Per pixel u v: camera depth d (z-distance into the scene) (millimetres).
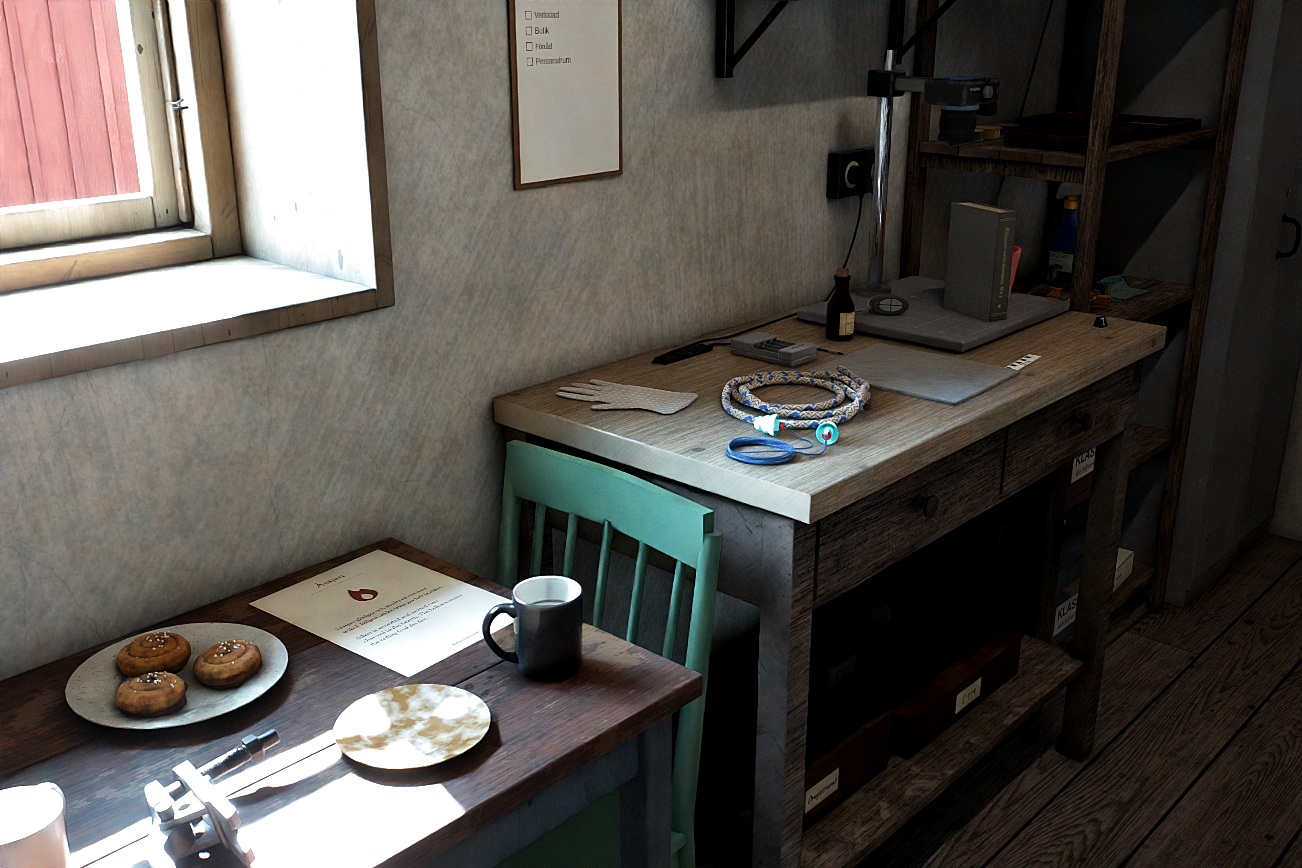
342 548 1780
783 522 1615
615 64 1954
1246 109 2879
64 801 1145
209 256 1869
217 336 1552
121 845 1179
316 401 1693
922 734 2244
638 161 2049
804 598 1662
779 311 2429
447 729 1352
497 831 1313
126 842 1183
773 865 1782
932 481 1846
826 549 1668
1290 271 3266
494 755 1316
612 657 1508
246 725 1368
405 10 1662
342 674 1468
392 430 1799
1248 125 2885
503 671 1476
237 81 1807
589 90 1926
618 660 1501
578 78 1904
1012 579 2790
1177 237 3048
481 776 1281
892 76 2306
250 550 1669
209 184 1844
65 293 1668
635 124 2025
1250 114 2876
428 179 1749
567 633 1440
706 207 2200
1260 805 2485
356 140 1659
